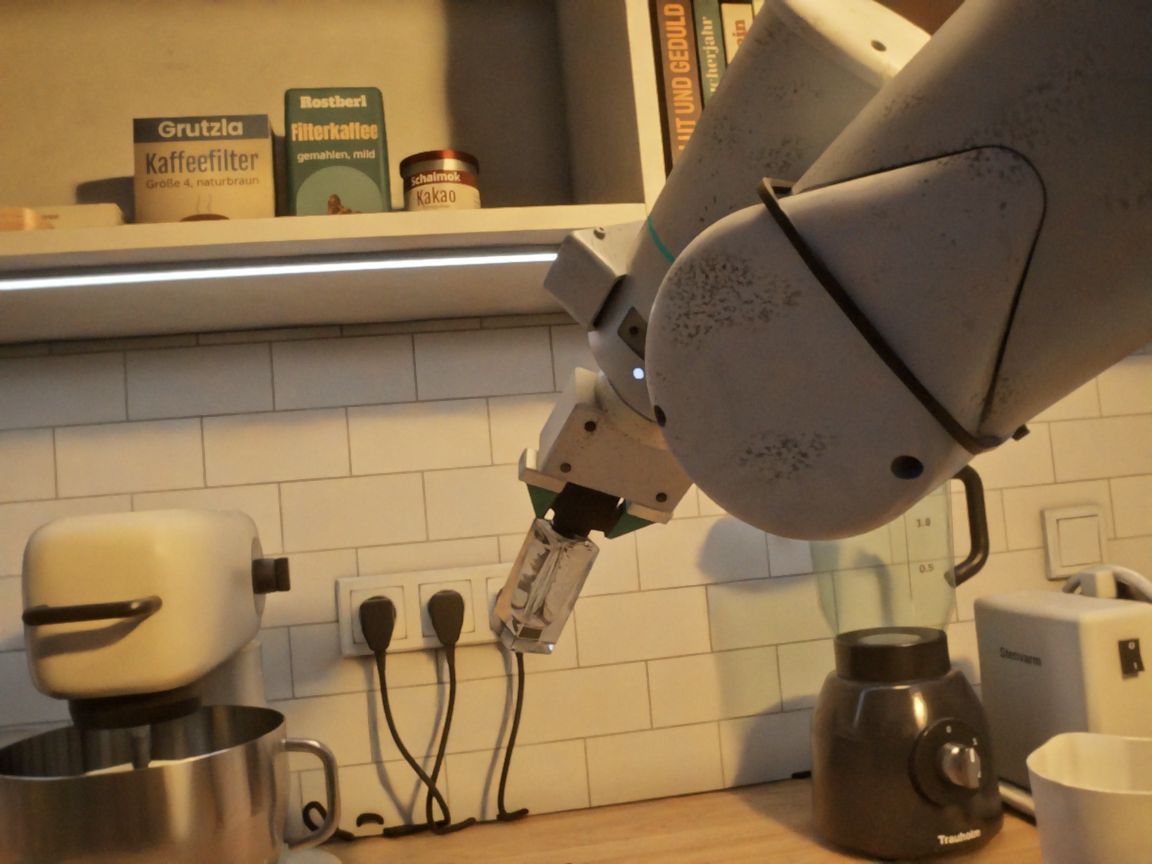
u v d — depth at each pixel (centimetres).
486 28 104.9
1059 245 21.3
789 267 24.4
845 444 24.7
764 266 24.9
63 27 97.8
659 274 41.6
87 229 66.4
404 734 97.1
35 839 54.3
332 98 88.6
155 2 99.5
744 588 103.9
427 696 97.8
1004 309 22.2
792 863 79.9
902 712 78.6
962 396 23.1
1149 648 77.1
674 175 41.3
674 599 102.6
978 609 91.8
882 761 78.0
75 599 58.0
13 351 94.4
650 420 46.8
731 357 26.4
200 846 56.7
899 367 22.9
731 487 27.5
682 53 80.7
